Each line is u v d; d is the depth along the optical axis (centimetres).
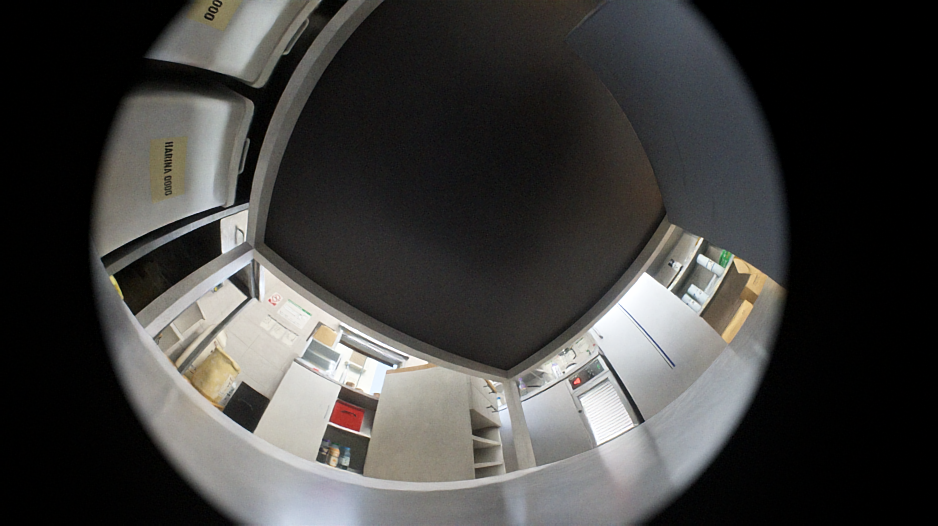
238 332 116.4
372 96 31.4
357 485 10.2
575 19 17.9
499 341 62.0
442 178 39.3
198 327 62.6
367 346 224.6
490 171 38.4
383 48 26.2
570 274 49.5
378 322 57.1
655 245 40.7
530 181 38.9
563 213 41.7
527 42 24.3
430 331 59.3
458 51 26.9
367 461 50.0
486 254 46.8
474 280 50.2
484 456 75.6
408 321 57.4
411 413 75.1
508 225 43.5
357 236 45.2
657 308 69.2
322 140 35.0
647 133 12.0
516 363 70.0
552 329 60.3
